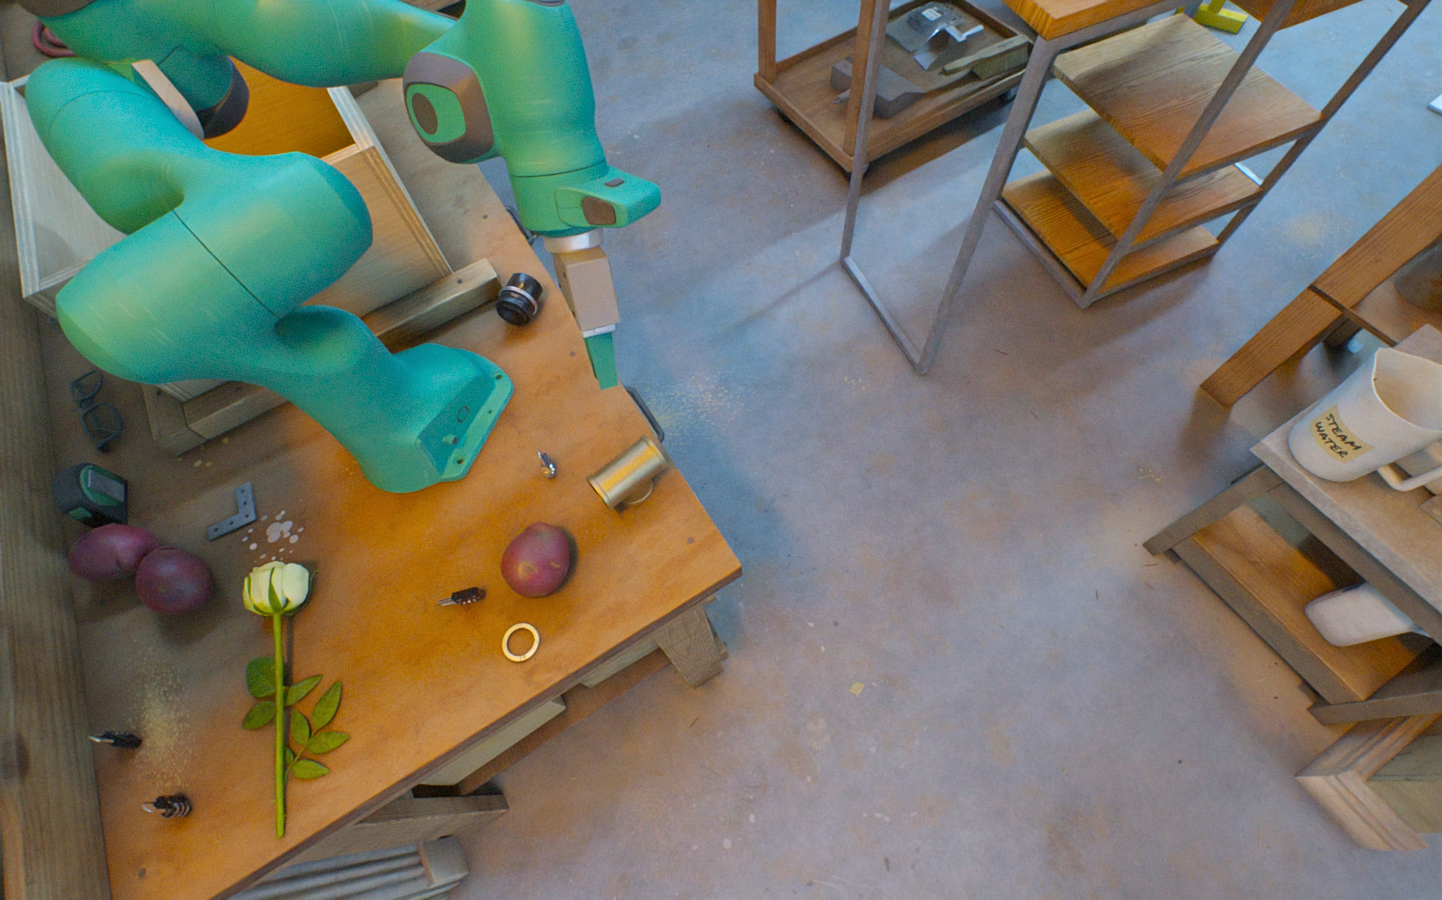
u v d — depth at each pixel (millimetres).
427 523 812
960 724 1460
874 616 1582
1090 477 1701
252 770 696
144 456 891
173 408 877
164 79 648
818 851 1372
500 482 831
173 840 671
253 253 532
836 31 2647
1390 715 1247
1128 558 1599
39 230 754
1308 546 1422
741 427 1848
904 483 1733
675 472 818
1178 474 1686
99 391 949
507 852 1415
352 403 686
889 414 1831
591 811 1438
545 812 1444
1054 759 1415
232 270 527
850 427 1821
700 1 2817
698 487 1774
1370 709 1278
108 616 789
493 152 563
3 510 776
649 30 2749
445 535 803
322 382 645
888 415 1829
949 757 1432
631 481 755
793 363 1933
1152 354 1853
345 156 757
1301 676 1452
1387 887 1273
